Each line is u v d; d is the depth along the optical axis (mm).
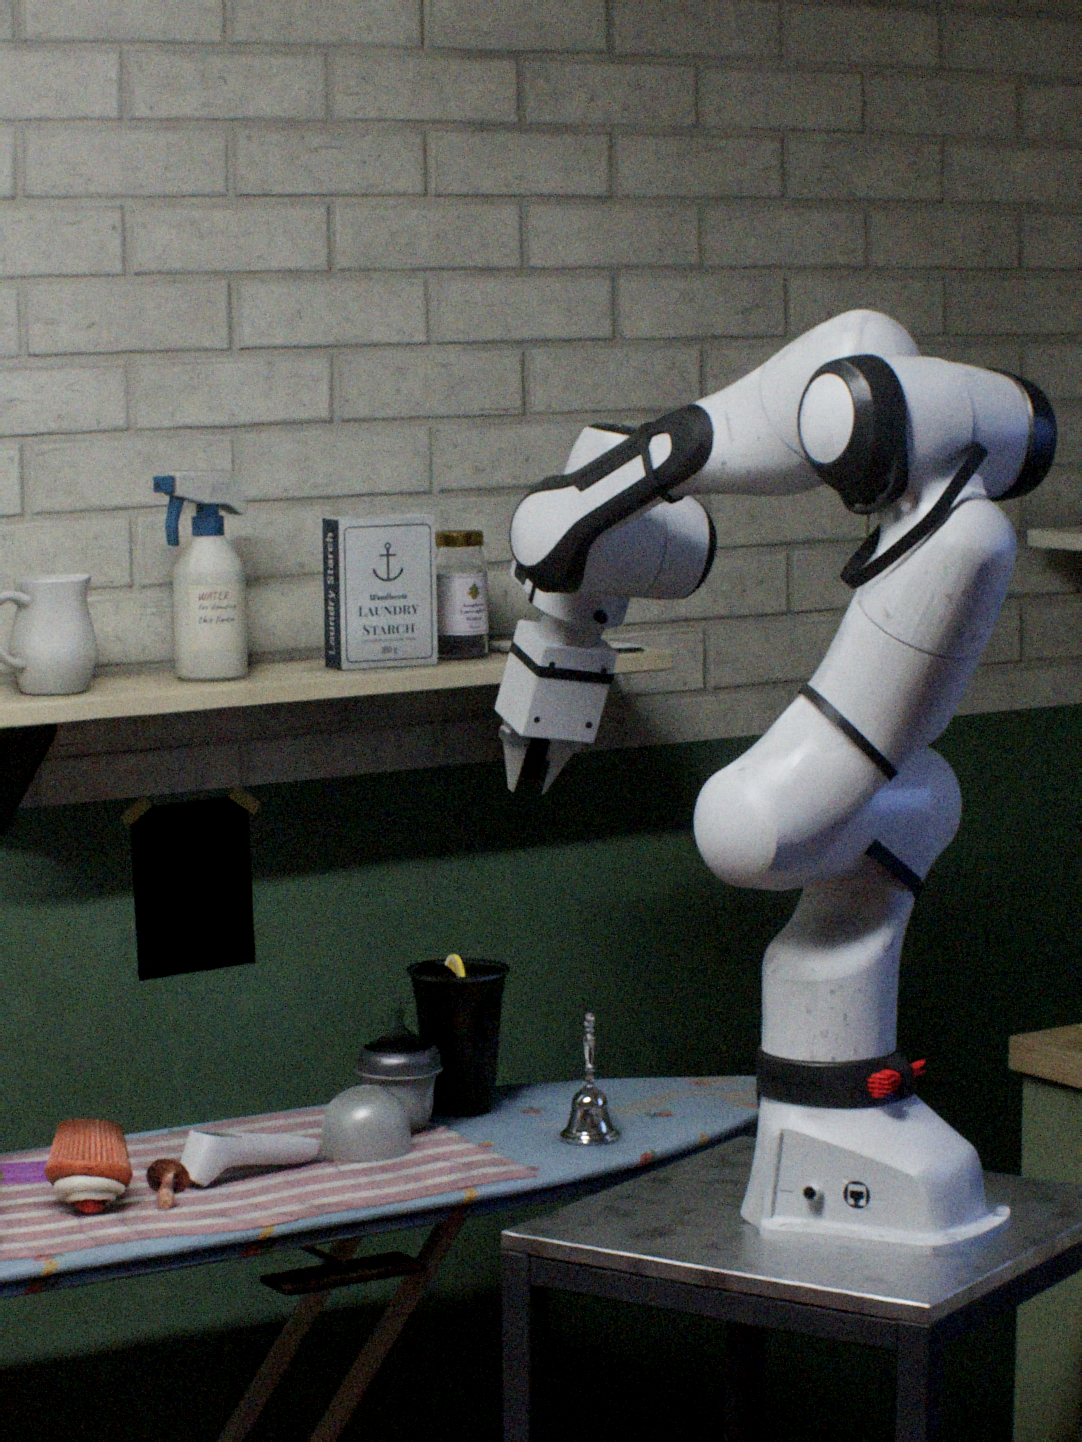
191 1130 2951
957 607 2552
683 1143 3074
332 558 3246
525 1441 2759
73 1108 3287
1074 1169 3252
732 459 2735
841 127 3611
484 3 3362
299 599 3343
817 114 3592
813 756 2626
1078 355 3826
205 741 3310
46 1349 3305
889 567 2569
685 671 3595
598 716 3070
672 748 3599
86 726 3242
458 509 3424
